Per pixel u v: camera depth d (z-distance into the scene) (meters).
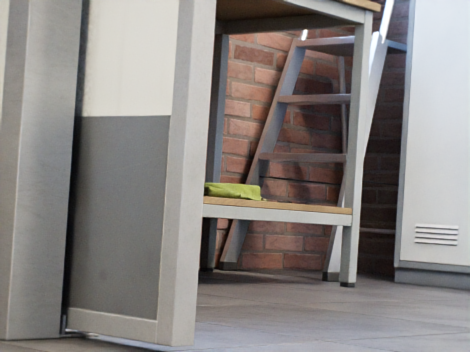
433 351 1.713
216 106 3.626
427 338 1.908
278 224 4.040
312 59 4.156
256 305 2.377
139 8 1.530
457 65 3.596
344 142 4.167
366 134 3.658
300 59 3.958
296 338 1.771
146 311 1.485
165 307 1.462
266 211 2.983
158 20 1.505
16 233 1.504
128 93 1.534
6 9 1.547
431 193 3.629
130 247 1.511
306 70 4.129
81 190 1.581
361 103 3.273
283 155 3.773
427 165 3.645
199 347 1.569
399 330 2.019
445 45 3.629
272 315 2.159
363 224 4.342
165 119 1.484
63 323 1.576
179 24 1.477
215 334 1.752
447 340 1.896
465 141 3.561
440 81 3.633
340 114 4.287
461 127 3.573
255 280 3.307
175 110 1.472
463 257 3.541
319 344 1.708
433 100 3.645
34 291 1.529
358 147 3.270
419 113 3.676
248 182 3.827
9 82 1.526
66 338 1.573
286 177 4.065
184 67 1.466
